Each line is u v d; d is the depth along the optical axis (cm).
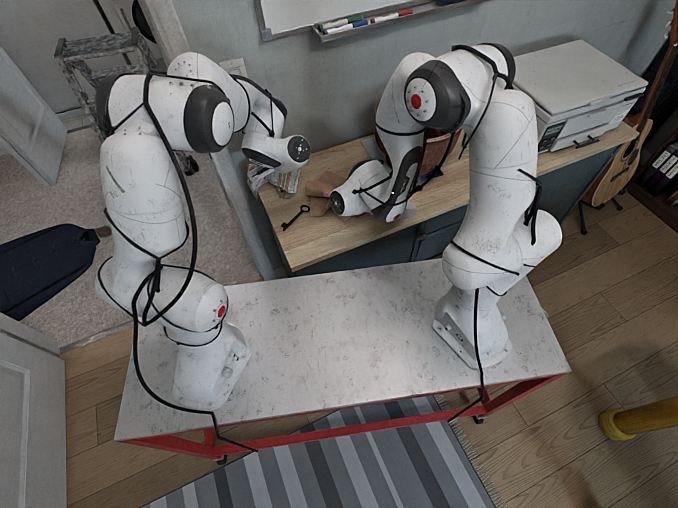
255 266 204.9
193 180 243.9
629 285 193.8
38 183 245.1
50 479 139.8
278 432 157.2
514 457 150.3
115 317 189.0
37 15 233.4
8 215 229.6
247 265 205.3
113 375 172.3
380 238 124.4
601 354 173.5
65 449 153.4
